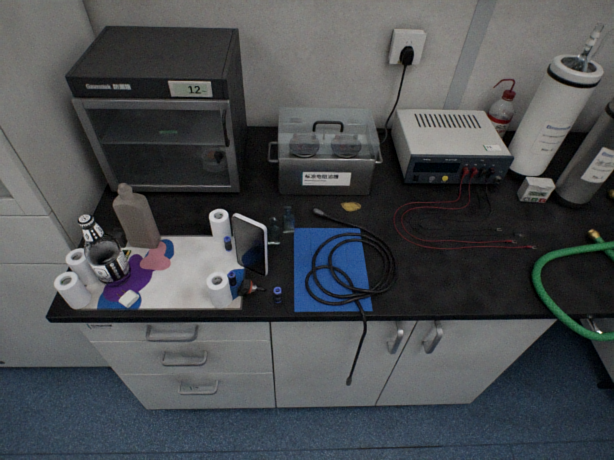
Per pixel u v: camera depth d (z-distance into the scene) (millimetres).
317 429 1409
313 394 1280
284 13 1038
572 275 924
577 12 1054
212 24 1053
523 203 1087
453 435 1412
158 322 828
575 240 1000
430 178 1092
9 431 1362
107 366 1533
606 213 1073
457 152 1060
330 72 1164
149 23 1046
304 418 1433
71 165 953
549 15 1059
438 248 963
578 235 1013
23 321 1206
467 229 1012
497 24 1073
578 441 1411
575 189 1039
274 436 1388
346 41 1098
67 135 935
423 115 1178
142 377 1136
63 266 1003
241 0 1011
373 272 909
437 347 1041
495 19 1063
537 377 1567
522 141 1088
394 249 958
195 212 1016
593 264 949
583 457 1375
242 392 1248
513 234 1001
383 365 1119
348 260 930
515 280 909
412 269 919
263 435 1389
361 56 1131
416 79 1188
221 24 1054
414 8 1038
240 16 1040
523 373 1576
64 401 1438
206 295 850
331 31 1076
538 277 894
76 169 976
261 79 1174
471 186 1127
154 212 1011
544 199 1075
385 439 1395
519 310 855
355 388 1250
